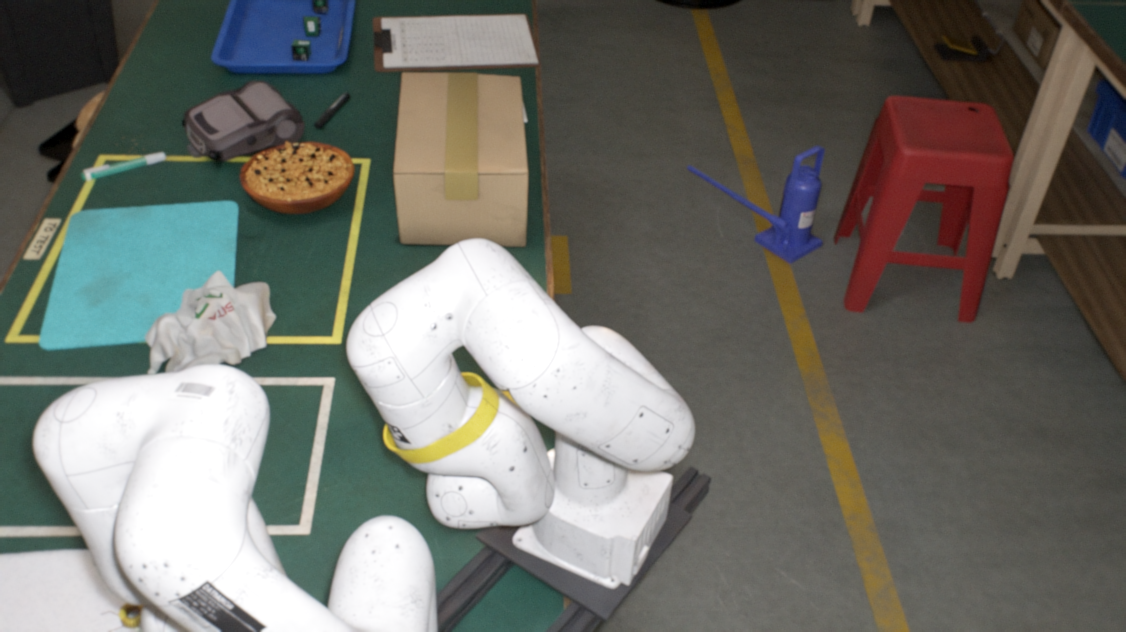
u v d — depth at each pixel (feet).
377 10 7.627
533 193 6.009
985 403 8.475
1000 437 8.205
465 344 2.992
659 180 10.640
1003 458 8.043
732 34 13.102
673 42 12.875
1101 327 8.589
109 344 4.944
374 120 6.516
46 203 5.741
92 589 3.963
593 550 3.859
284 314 5.157
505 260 3.036
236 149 6.026
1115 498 7.796
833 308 9.272
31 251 5.429
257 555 2.375
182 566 2.272
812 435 8.135
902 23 13.536
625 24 13.179
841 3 13.901
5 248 9.396
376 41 7.183
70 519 4.201
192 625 2.381
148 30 7.254
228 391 2.548
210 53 7.052
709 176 10.732
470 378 3.341
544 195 5.999
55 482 2.570
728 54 12.706
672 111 11.657
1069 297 9.528
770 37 13.086
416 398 3.053
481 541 4.071
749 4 13.758
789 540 7.384
